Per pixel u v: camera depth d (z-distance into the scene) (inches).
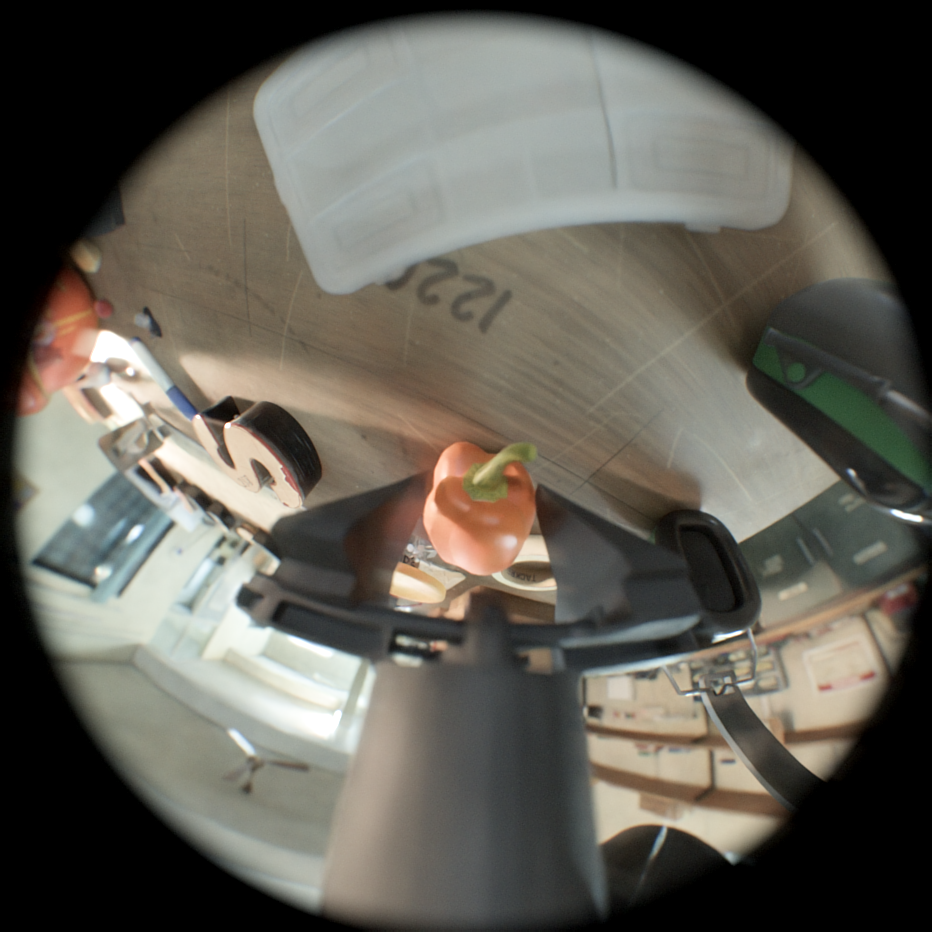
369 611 2.46
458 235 3.04
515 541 4.60
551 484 6.95
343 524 2.28
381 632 2.42
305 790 45.70
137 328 4.32
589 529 3.05
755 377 2.66
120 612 42.21
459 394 5.42
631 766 35.31
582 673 2.03
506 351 4.50
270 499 11.81
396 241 3.18
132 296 3.27
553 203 2.43
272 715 94.24
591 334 3.88
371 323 4.43
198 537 96.32
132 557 49.61
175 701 46.88
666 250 2.44
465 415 5.81
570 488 6.91
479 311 4.01
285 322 4.49
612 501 6.96
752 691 22.67
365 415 6.34
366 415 6.33
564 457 6.14
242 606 2.04
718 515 6.39
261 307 4.18
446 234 3.05
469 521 4.59
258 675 141.04
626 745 40.92
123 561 44.81
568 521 3.64
